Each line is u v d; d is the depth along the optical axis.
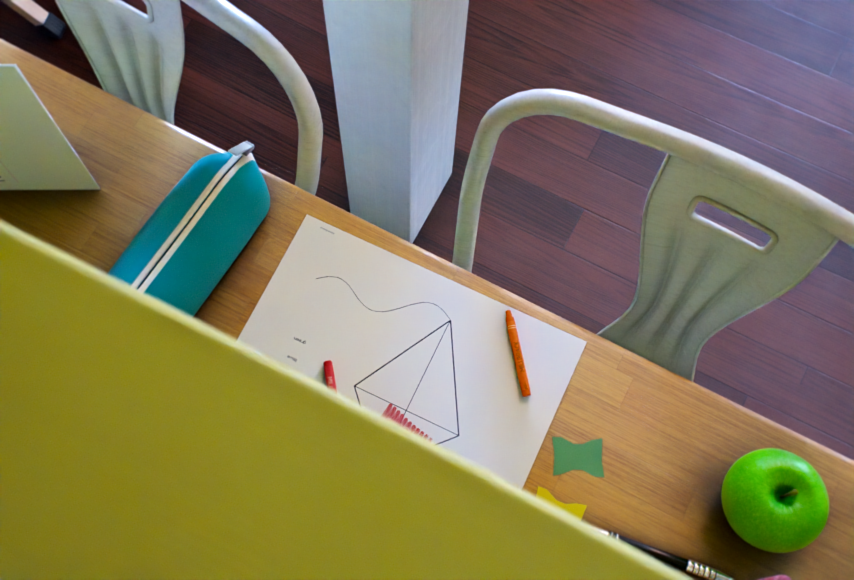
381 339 0.945
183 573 0.109
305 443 0.113
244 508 0.111
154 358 0.116
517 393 0.931
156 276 0.911
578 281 1.768
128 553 0.110
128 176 0.990
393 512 0.111
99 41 1.138
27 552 0.110
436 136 1.551
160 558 0.109
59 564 0.109
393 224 1.723
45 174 0.954
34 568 0.109
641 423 0.925
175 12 1.015
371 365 0.938
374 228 0.979
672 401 0.932
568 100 0.937
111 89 1.203
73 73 1.873
